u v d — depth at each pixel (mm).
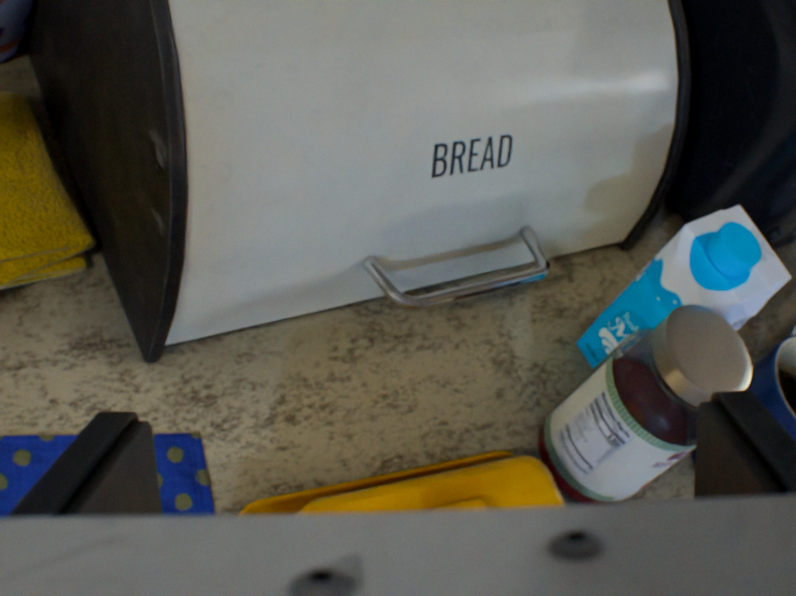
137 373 592
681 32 715
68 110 630
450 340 691
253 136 548
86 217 634
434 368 674
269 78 548
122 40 544
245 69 540
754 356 797
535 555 76
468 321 706
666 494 690
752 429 132
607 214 745
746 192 790
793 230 847
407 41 594
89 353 587
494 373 690
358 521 84
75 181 639
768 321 827
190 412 592
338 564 76
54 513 117
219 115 534
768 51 741
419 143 610
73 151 634
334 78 570
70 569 77
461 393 671
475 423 663
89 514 124
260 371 624
